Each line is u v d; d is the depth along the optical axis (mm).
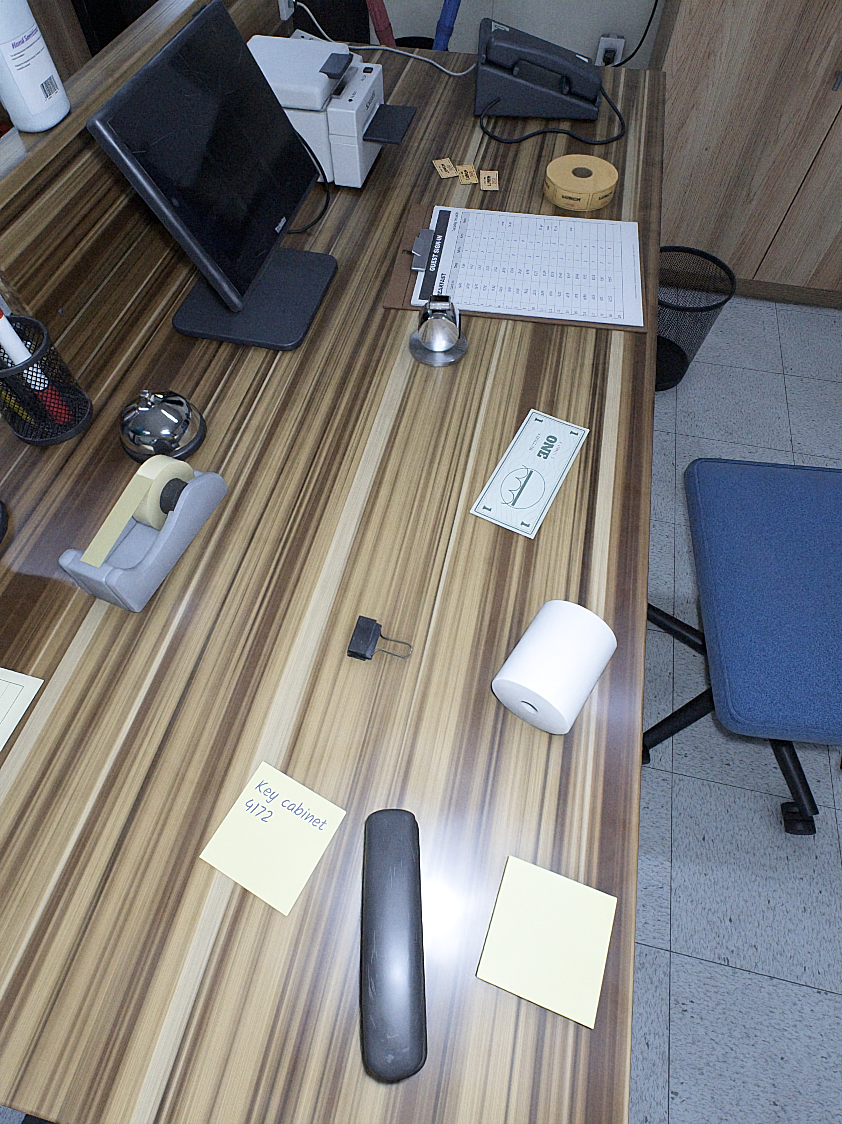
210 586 549
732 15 1382
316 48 839
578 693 441
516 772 466
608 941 401
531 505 594
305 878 428
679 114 1558
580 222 833
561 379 685
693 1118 937
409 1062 332
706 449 1629
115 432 645
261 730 483
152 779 463
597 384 680
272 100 672
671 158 1644
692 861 1120
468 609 537
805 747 1226
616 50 1782
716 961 1041
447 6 1695
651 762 1211
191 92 572
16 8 569
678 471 1590
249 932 412
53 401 618
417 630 527
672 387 1744
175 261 798
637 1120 936
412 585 549
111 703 494
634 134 968
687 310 1484
